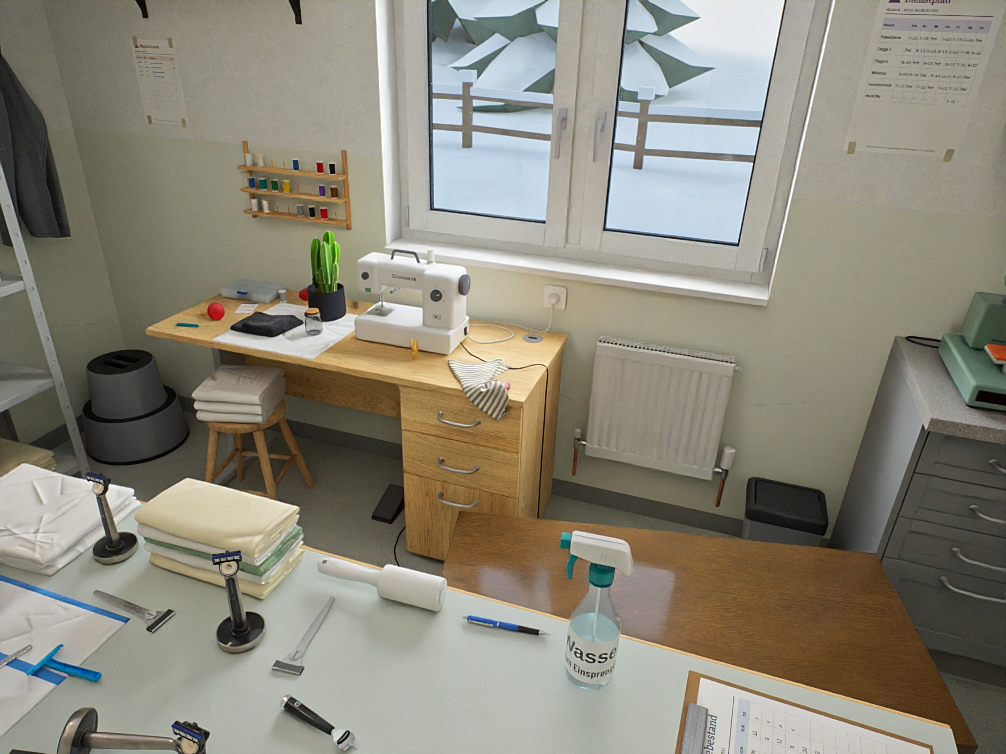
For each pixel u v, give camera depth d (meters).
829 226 2.120
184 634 1.044
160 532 1.121
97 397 2.909
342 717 0.929
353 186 2.588
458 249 2.626
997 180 1.932
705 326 2.380
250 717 0.924
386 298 2.753
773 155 2.186
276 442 3.179
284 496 2.821
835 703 0.975
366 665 1.005
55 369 2.562
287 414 3.200
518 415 2.098
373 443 3.097
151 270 3.092
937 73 1.872
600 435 2.586
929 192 1.997
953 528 1.857
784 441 2.466
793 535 2.286
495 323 2.580
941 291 2.097
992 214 1.970
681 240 2.410
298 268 2.829
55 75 2.783
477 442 2.192
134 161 2.866
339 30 2.353
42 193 2.645
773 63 2.102
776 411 2.428
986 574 1.882
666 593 1.791
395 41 2.437
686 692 0.979
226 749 0.883
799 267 2.199
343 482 2.921
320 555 1.209
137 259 3.091
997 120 1.874
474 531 1.985
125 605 1.086
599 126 2.268
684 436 2.475
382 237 2.641
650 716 0.946
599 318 2.495
